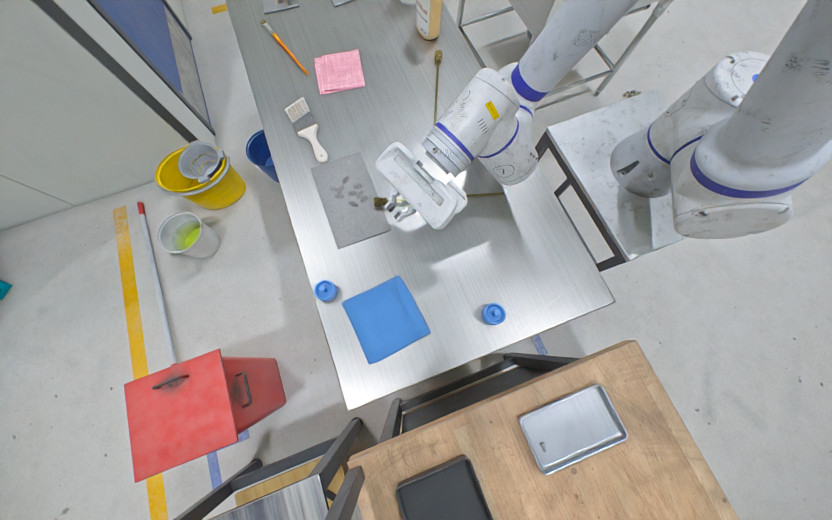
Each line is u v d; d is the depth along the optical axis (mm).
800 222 1681
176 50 1800
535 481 624
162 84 1482
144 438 970
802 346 1503
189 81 1820
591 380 675
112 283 1642
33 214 1711
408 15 957
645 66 1994
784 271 1608
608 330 1538
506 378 1182
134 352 1541
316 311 1585
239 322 1575
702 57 2008
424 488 620
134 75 1275
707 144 506
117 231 1725
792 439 1393
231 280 1637
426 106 861
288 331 1559
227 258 1672
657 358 1498
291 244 1689
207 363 1031
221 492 1110
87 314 1598
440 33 935
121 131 1459
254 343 1545
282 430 1434
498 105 486
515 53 2040
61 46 1095
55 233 1727
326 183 794
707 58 2005
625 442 641
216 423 979
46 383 1506
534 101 589
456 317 698
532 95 573
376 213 769
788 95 359
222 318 1582
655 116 876
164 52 1636
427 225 761
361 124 847
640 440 642
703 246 1652
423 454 640
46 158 1447
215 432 972
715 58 2004
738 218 542
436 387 1476
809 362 1482
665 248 1652
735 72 563
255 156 1681
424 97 869
